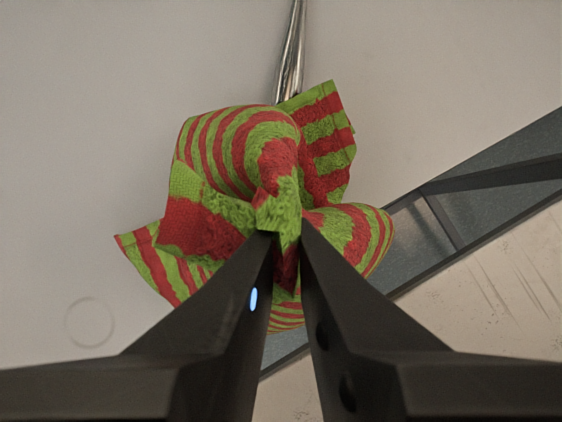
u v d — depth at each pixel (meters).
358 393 0.069
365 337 0.076
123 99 0.361
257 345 0.102
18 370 0.051
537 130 1.245
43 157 0.361
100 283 0.359
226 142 0.190
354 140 0.340
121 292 0.359
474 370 0.051
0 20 0.363
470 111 0.355
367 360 0.063
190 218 0.121
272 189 0.121
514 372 0.051
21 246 0.361
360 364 0.067
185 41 0.360
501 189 1.245
